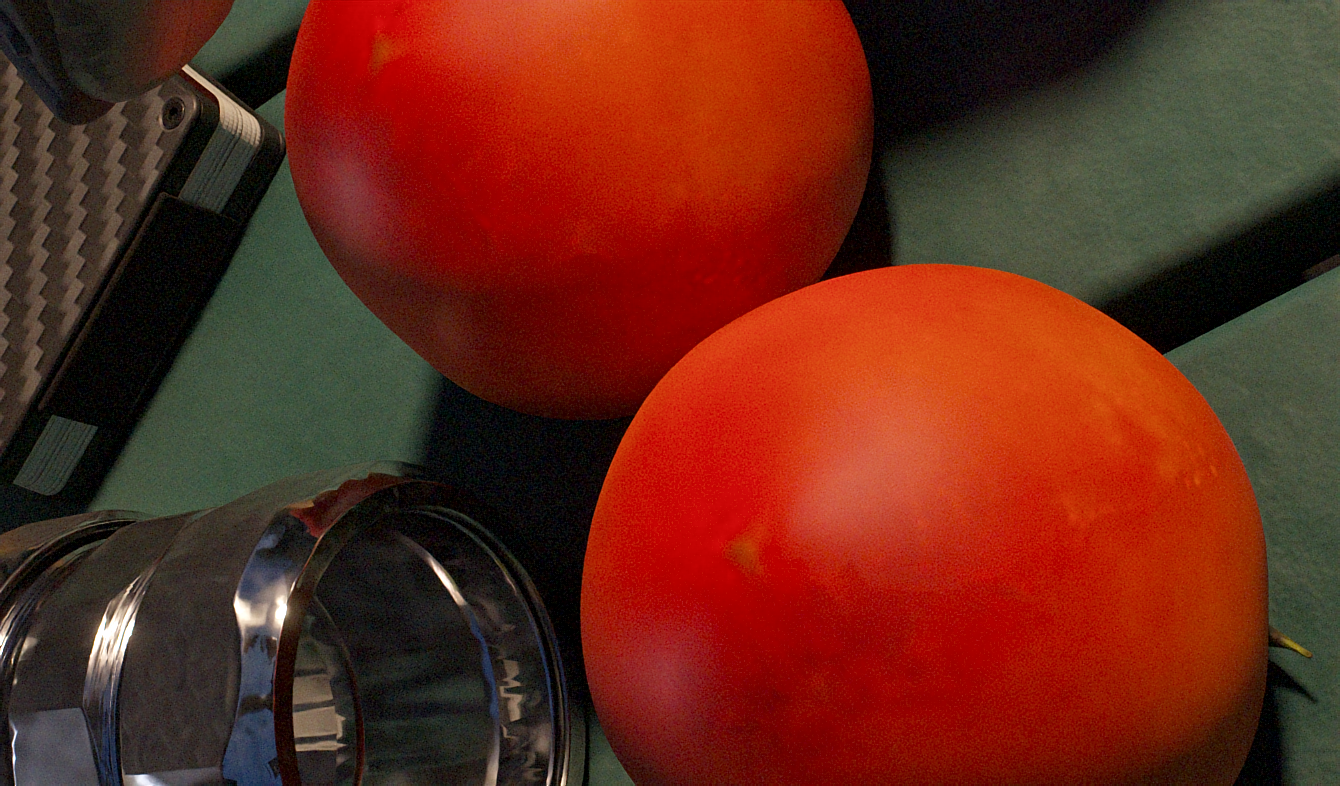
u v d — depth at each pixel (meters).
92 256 0.298
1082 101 0.239
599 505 0.206
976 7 0.249
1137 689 0.185
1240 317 0.225
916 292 0.198
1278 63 0.228
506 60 0.217
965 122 0.247
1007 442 0.186
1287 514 0.218
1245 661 0.193
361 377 0.289
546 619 0.254
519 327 0.225
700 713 0.189
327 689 0.272
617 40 0.217
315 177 0.231
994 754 0.183
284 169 0.304
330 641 0.268
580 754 0.254
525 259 0.221
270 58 0.314
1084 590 0.183
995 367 0.190
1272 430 0.220
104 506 0.310
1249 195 0.227
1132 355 0.197
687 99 0.218
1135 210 0.233
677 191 0.219
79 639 0.237
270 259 0.302
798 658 0.184
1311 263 0.235
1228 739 0.193
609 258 0.221
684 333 0.228
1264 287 0.238
